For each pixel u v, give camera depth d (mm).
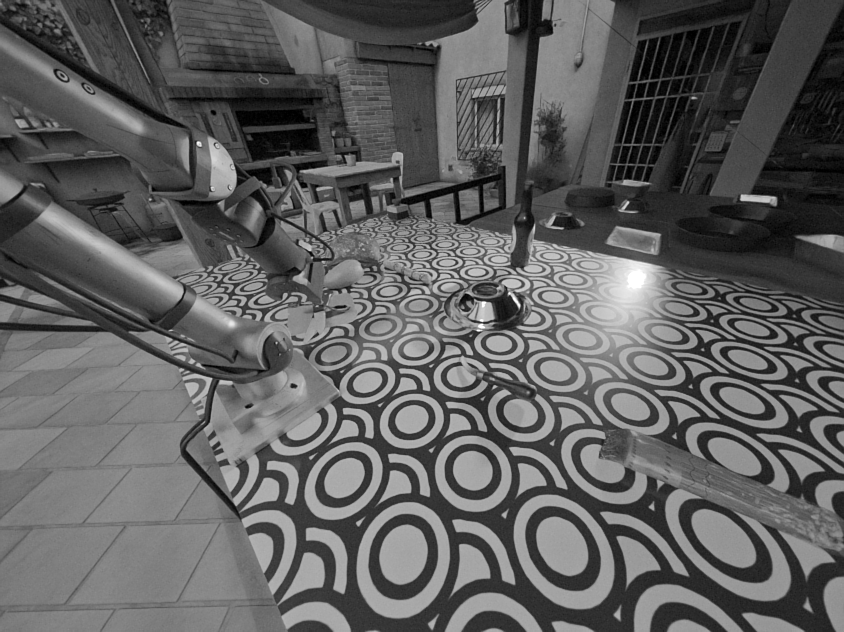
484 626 249
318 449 395
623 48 3361
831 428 379
